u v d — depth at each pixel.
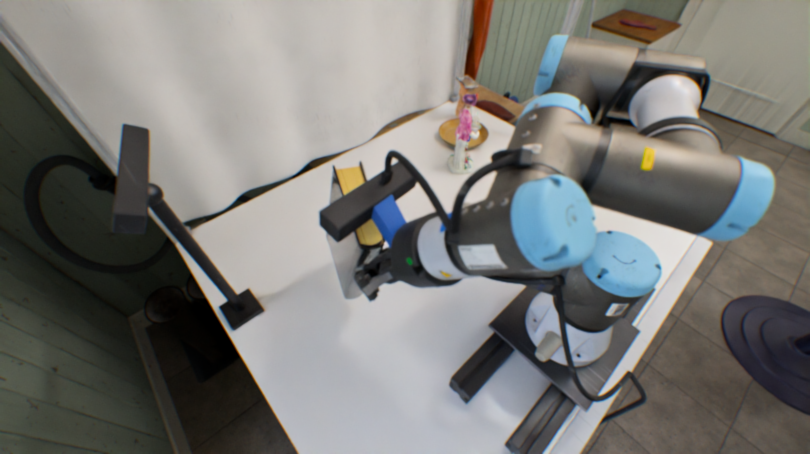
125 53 0.531
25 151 0.886
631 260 0.404
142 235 1.216
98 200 1.061
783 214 1.910
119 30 0.513
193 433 1.188
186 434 1.186
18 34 0.428
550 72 0.409
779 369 1.319
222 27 0.600
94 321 1.107
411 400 0.532
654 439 1.187
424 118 1.069
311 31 0.709
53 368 0.798
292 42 0.707
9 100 0.815
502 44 1.947
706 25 2.397
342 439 0.497
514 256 0.228
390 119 1.048
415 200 0.826
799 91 2.219
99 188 0.973
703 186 0.235
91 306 1.148
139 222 0.334
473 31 1.629
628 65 0.380
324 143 0.910
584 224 0.222
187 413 1.229
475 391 0.505
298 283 0.670
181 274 1.418
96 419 0.830
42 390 0.727
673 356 1.379
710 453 1.161
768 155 2.269
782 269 1.664
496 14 1.769
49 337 0.853
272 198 0.827
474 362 0.532
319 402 0.529
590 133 0.260
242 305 0.613
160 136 0.629
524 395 0.538
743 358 1.360
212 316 1.439
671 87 0.344
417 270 0.322
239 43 0.631
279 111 0.767
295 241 0.740
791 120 2.305
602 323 0.450
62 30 0.477
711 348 1.402
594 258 0.406
